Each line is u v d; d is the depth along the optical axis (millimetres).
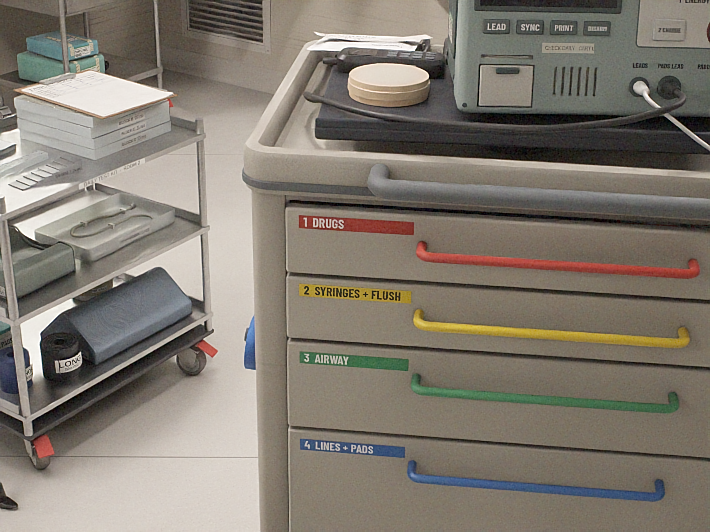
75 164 2574
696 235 1293
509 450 1440
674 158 1418
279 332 1428
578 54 1311
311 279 1372
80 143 2655
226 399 2971
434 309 1369
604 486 1446
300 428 1467
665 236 1298
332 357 1412
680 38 1302
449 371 1402
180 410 2922
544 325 1362
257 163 1327
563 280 1335
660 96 1327
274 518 1549
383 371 1413
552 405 1367
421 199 1257
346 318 1388
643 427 1404
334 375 1423
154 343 2878
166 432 2834
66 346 2696
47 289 2600
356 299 1375
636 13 1297
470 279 1348
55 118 2850
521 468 1449
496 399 1370
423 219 1323
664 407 1351
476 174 1299
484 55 1317
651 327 1347
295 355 1418
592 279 1330
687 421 1394
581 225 1306
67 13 4364
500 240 1323
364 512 1505
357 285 1368
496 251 1329
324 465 1481
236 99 5166
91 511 2553
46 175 2528
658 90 1320
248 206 4090
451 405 1422
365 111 1328
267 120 1414
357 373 1418
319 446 1469
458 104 1333
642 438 1411
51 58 4565
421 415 1433
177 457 2742
